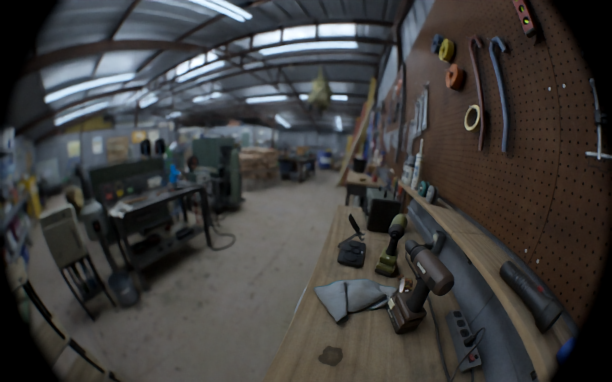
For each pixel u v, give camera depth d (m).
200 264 1.713
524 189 0.200
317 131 13.129
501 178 0.298
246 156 4.493
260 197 4.288
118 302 0.786
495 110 0.297
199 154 2.992
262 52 3.504
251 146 11.226
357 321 0.406
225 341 0.904
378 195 1.024
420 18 0.871
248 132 11.062
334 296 0.484
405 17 1.219
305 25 1.997
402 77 1.377
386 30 2.115
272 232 2.677
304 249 2.295
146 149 2.168
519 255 0.183
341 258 0.700
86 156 2.312
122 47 0.956
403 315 0.348
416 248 0.388
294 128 13.972
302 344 0.334
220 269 1.708
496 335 0.152
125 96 3.997
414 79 1.112
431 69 0.757
